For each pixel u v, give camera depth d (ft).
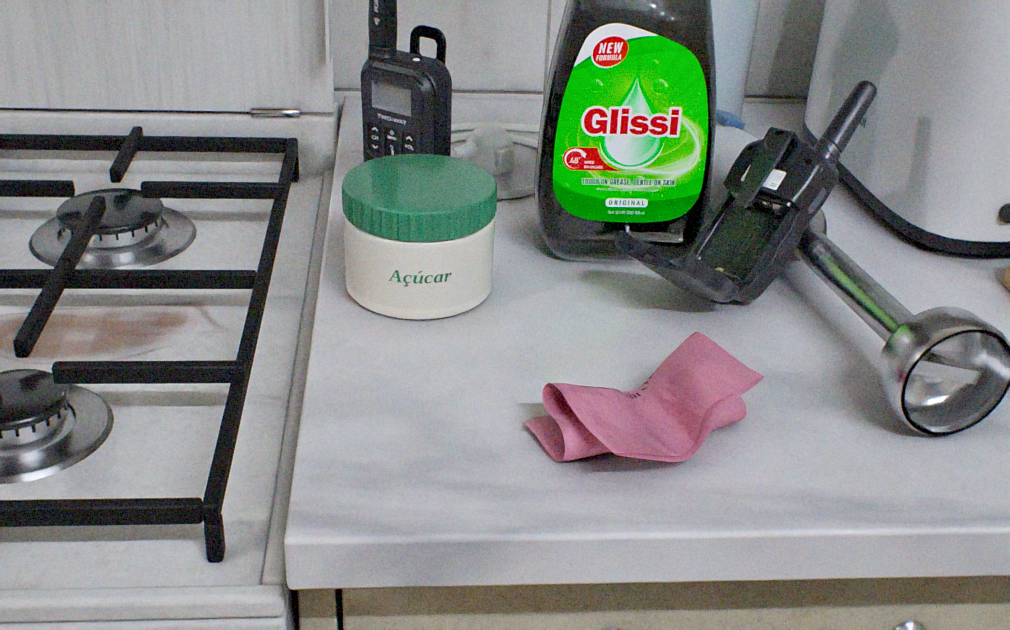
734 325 2.351
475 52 3.442
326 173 3.303
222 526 1.920
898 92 2.683
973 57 2.458
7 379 2.218
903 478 1.934
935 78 2.547
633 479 1.900
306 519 1.779
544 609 2.015
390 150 2.657
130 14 3.105
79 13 3.094
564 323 2.328
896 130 2.698
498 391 2.106
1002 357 2.007
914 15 2.608
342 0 3.339
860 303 2.211
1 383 2.204
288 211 3.118
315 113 3.290
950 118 2.531
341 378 2.121
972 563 1.861
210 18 3.126
